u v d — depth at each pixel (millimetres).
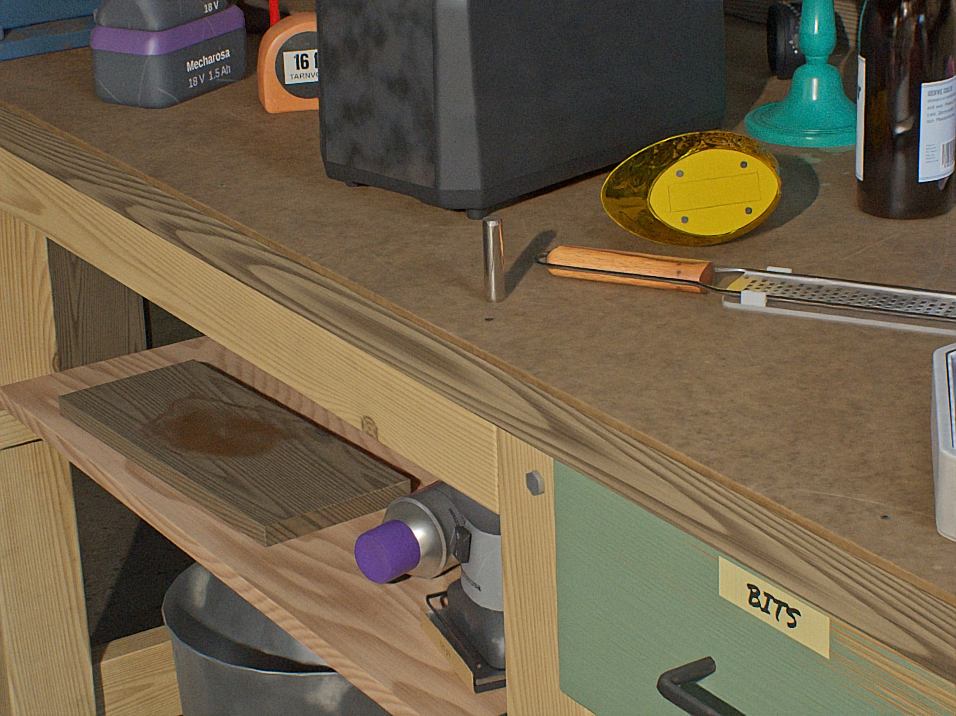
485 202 1524
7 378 2237
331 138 1582
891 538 1083
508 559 1434
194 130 1769
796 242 1477
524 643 1441
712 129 1677
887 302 1352
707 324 1349
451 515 1801
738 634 1213
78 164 1770
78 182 1778
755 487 1140
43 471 2286
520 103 1528
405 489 1951
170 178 1655
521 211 1556
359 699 2112
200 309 1738
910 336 1319
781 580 1134
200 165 1682
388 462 2032
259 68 1807
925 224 1500
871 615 1081
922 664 1059
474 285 1425
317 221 1552
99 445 2090
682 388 1261
